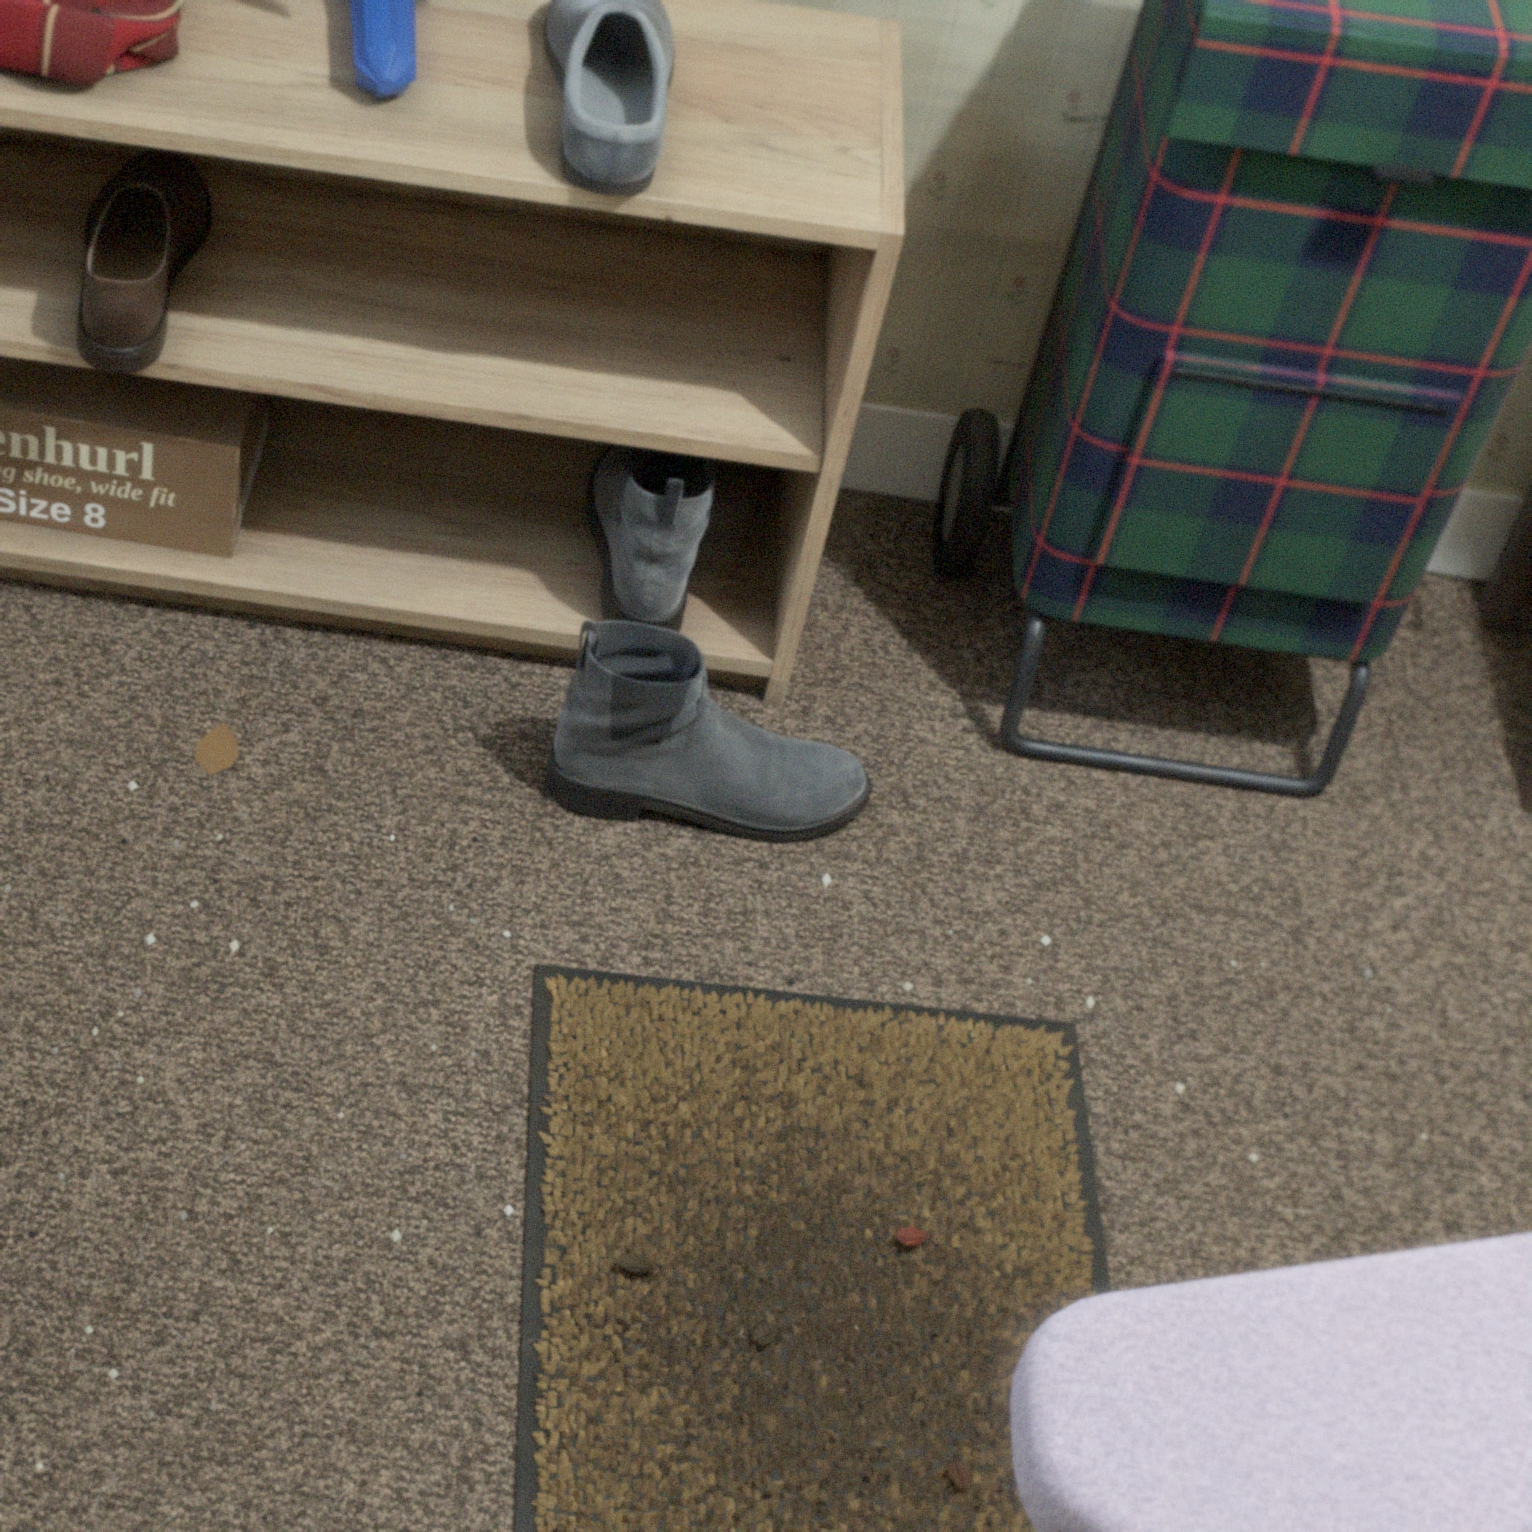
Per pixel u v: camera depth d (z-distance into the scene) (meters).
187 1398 1.914
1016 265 2.464
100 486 2.394
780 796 2.292
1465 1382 0.941
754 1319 1.988
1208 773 2.394
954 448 2.575
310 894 2.235
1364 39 1.923
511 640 2.436
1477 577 2.616
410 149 2.116
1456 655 2.545
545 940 2.222
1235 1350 0.942
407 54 2.130
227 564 2.421
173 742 2.337
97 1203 2.017
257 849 2.263
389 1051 2.133
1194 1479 0.907
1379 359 2.116
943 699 2.449
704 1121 2.104
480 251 2.399
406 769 2.338
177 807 2.287
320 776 2.324
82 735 2.334
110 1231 2.002
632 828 2.313
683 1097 2.116
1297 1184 2.118
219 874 2.241
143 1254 1.991
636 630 2.259
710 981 2.207
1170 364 2.127
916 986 2.221
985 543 2.597
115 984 2.156
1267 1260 2.068
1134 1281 2.045
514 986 2.187
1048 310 2.491
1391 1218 2.104
